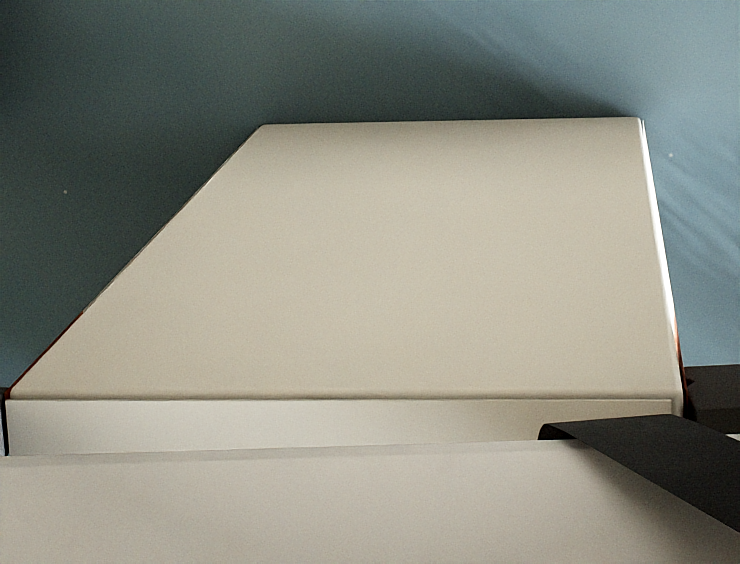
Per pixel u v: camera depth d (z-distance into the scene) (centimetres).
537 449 11.2
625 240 20.0
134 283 19.1
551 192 22.5
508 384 15.3
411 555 9.4
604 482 10.5
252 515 10.1
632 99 27.3
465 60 27.5
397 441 15.4
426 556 9.4
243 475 10.8
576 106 27.4
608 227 20.6
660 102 27.3
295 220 21.6
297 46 27.8
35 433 15.8
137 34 28.1
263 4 27.8
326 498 10.3
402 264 19.4
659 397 15.1
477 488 10.4
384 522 9.9
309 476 10.7
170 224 21.7
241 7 27.8
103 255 28.8
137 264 19.9
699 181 27.4
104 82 28.3
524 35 27.4
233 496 10.4
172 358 16.5
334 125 27.6
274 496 10.4
